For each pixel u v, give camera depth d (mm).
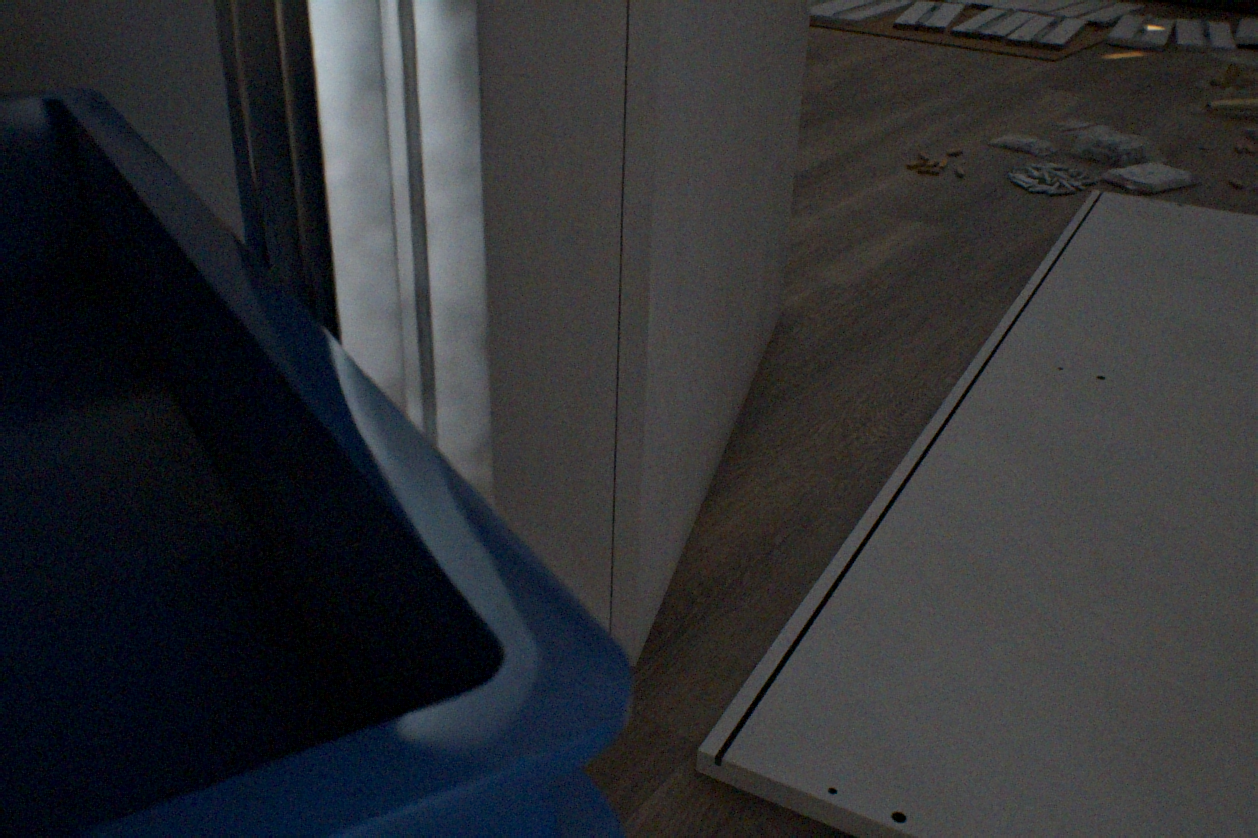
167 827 134
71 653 257
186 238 304
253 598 276
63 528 300
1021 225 1465
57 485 318
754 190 888
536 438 653
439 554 182
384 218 277
